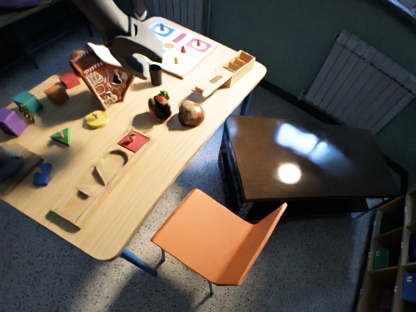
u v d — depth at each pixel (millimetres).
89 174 531
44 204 489
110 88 575
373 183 1164
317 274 1390
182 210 870
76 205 502
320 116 1868
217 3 1390
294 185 1012
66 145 549
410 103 1395
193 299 1178
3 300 947
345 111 1618
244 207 1017
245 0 1306
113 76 549
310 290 1345
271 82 1801
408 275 1065
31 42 1442
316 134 1176
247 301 1239
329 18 1199
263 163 1012
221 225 896
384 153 1862
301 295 1322
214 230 882
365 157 1223
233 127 1046
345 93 1492
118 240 507
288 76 1682
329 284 1389
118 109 624
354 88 1427
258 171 990
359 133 1291
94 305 1050
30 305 973
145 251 1197
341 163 1147
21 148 506
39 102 550
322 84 1518
